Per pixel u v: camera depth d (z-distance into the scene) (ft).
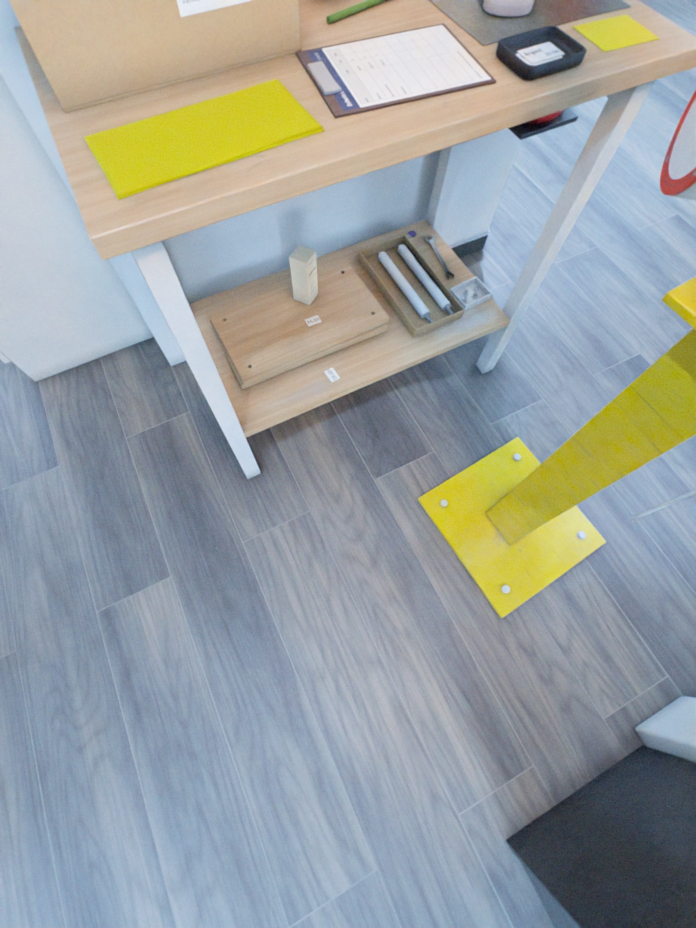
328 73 1.790
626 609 3.466
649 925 1.816
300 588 3.531
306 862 2.831
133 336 4.418
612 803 2.675
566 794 2.979
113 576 3.563
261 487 3.877
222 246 3.510
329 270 3.664
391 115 1.716
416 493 3.857
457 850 2.857
